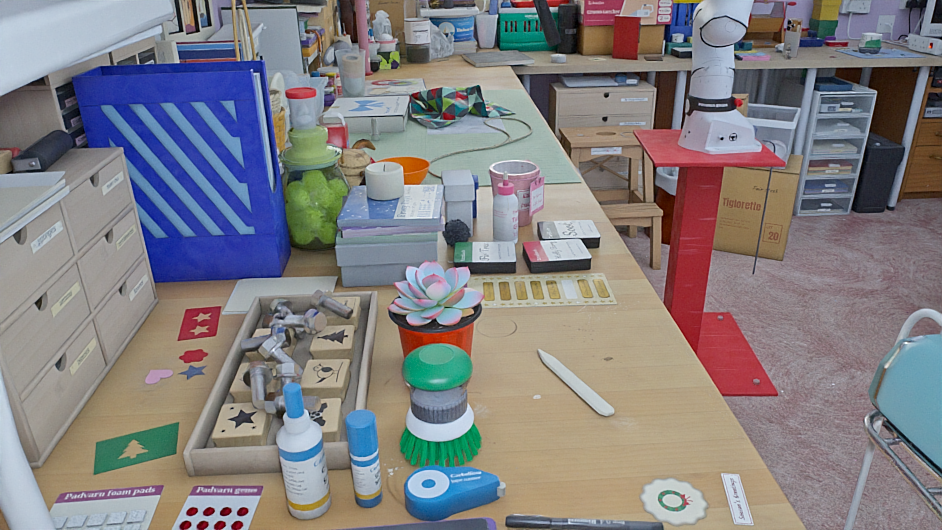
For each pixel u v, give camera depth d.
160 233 1.053
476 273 1.093
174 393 0.818
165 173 1.014
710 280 2.708
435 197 1.108
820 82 3.223
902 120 3.388
